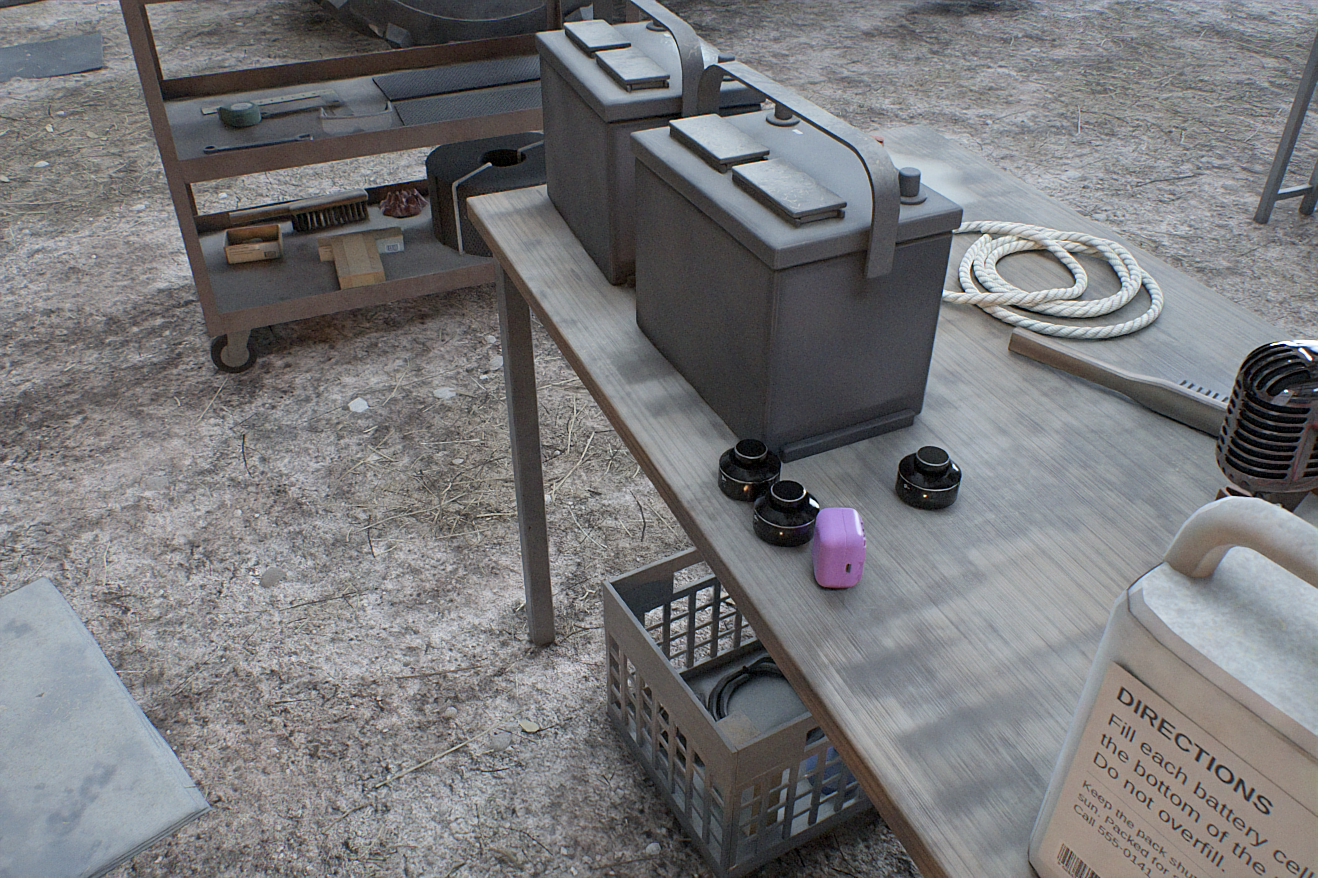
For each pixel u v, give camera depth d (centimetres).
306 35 456.7
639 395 98.3
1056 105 388.8
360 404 230.6
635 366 102.2
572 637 177.2
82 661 171.2
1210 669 44.4
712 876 142.5
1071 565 80.2
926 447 85.8
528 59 271.3
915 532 83.2
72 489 207.7
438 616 180.9
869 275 81.6
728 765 126.9
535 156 263.7
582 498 206.3
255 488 208.2
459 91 252.9
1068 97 396.1
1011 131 366.7
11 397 233.4
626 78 104.7
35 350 249.3
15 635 175.7
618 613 145.6
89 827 146.8
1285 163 297.6
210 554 192.9
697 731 132.6
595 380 100.6
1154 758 48.2
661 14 107.4
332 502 204.9
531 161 261.1
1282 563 44.1
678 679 133.7
